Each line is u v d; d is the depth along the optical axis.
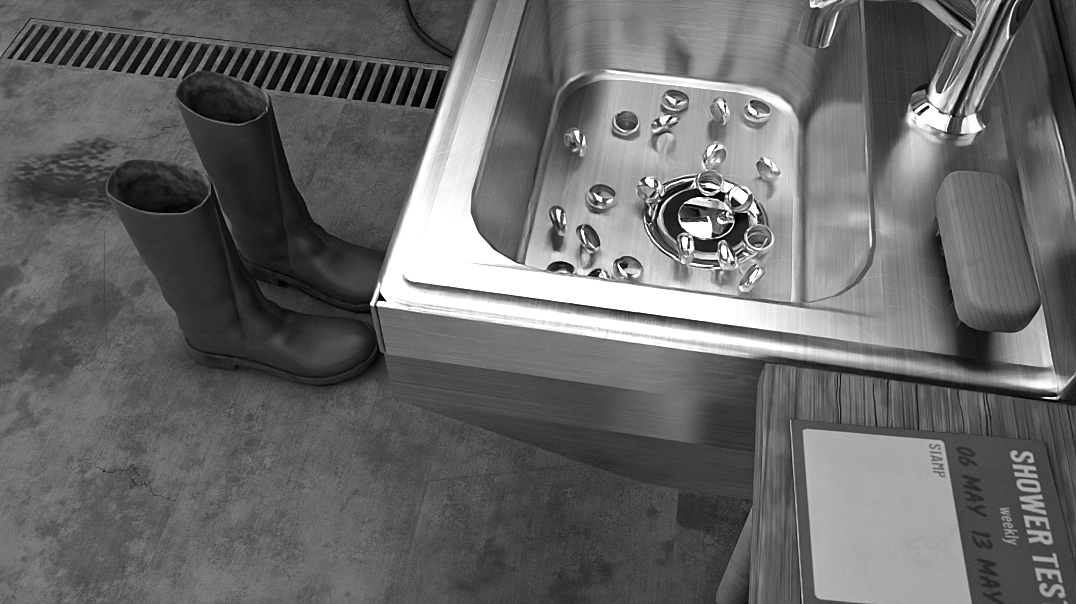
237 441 1.422
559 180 0.732
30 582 1.295
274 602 1.279
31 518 1.349
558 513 1.355
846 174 0.613
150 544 1.327
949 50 0.557
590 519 1.350
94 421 1.442
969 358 0.489
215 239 1.277
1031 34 0.576
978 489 0.414
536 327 0.503
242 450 1.413
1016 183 0.562
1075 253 0.478
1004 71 0.613
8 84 1.890
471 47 0.632
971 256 0.485
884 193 0.558
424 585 1.293
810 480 0.416
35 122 1.826
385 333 0.530
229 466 1.398
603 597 1.284
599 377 0.529
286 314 1.457
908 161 0.573
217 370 1.496
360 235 1.660
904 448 0.425
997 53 0.542
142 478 1.386
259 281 1.600
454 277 0.520
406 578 1.299
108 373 1.492
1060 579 0.390
